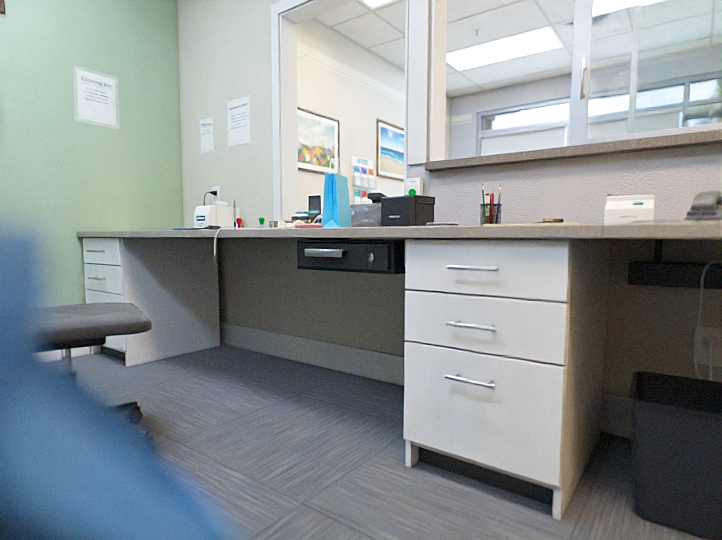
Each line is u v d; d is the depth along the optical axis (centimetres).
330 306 241.1
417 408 133.6
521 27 430.2
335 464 140.2
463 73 551.2
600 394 155.9
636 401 110.0
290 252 256.7
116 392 204.8
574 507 118.1
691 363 147.9
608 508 117.7
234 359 260.4
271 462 141.4
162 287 259.0
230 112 280.5
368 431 164.1
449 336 125.8
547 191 171.4
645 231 94.5
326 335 244.2
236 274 287.3
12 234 11.0
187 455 145.8
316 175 427.7
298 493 124.3
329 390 208.0
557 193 169.3
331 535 106.8
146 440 28.0
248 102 269.9
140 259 247.9
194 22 296.8
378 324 222.9
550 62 516.2
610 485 128.6
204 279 281.1
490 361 119.0
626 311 158.2
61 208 257.3
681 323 148.9
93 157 269.5
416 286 131.1
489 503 119.8
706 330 144.6
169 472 27.0
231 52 276.4
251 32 264.5
